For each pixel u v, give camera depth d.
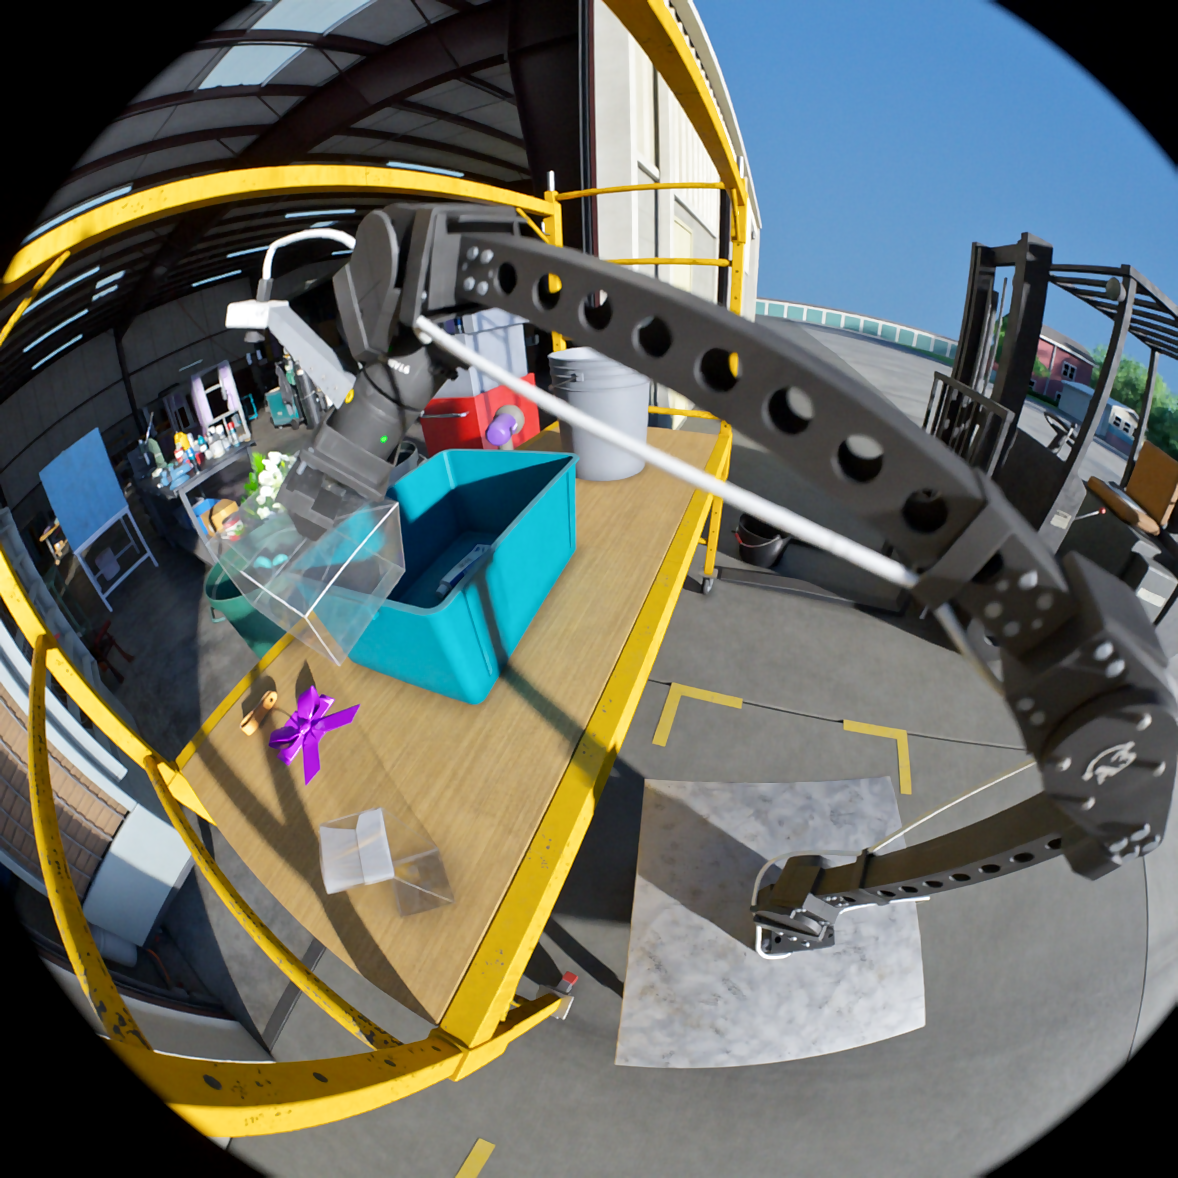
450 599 0.449
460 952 0.314
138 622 1.858
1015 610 0.096
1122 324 0.507
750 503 0.124
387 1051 0.149
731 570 2.209
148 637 1.742
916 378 10.133
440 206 0.122
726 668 1.708
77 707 0.442
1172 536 0.917
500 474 0.847
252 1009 0.440
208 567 2.434
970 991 0.537
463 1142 0.300
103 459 1.590
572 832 0.444
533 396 0.142
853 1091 0.397
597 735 0.554
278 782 0.445
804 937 0.309
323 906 0.321
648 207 2.035
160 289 5.147
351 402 0.225
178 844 0.665
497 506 0.900
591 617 0.738
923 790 1.175
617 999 0.757
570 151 1.904
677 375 0.130
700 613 1.977
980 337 1.257
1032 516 1.248
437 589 0.761
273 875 0.332
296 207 5.196
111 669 1.308
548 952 0.866
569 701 0.597
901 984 0.302
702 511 1.040
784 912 0.306
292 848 0.372
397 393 0.228
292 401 5.581
